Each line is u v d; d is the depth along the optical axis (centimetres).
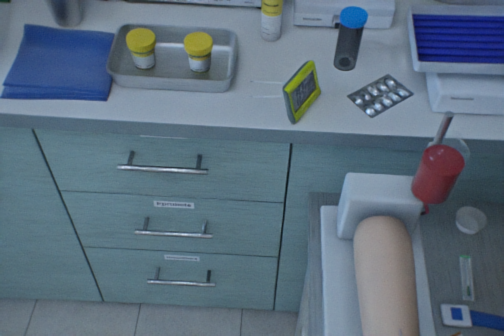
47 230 137.4
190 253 142.7
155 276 147.4
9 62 108.9
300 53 112.6
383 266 86.6
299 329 150.2
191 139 109.1
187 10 119.7
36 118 101.8
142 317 174.6
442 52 99.9
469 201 109.4
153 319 174.2
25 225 136.1
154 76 102.1
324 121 101.9
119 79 103.6
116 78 103.6
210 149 111.1
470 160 109.6
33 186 123.7
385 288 84.7
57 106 102.6
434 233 105.0
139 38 104.1
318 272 99.7
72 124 102.5
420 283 97.0
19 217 133.5
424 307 94.4
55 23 115.9
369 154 109.7
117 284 157.5
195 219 130.6
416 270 98.4
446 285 98.9
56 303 177.0
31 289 161.8
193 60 105.1
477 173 112.5
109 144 111.6
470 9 105.1
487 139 100.2
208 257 143.8
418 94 106.3
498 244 104.0
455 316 94.0
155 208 128.0
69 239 140.2
